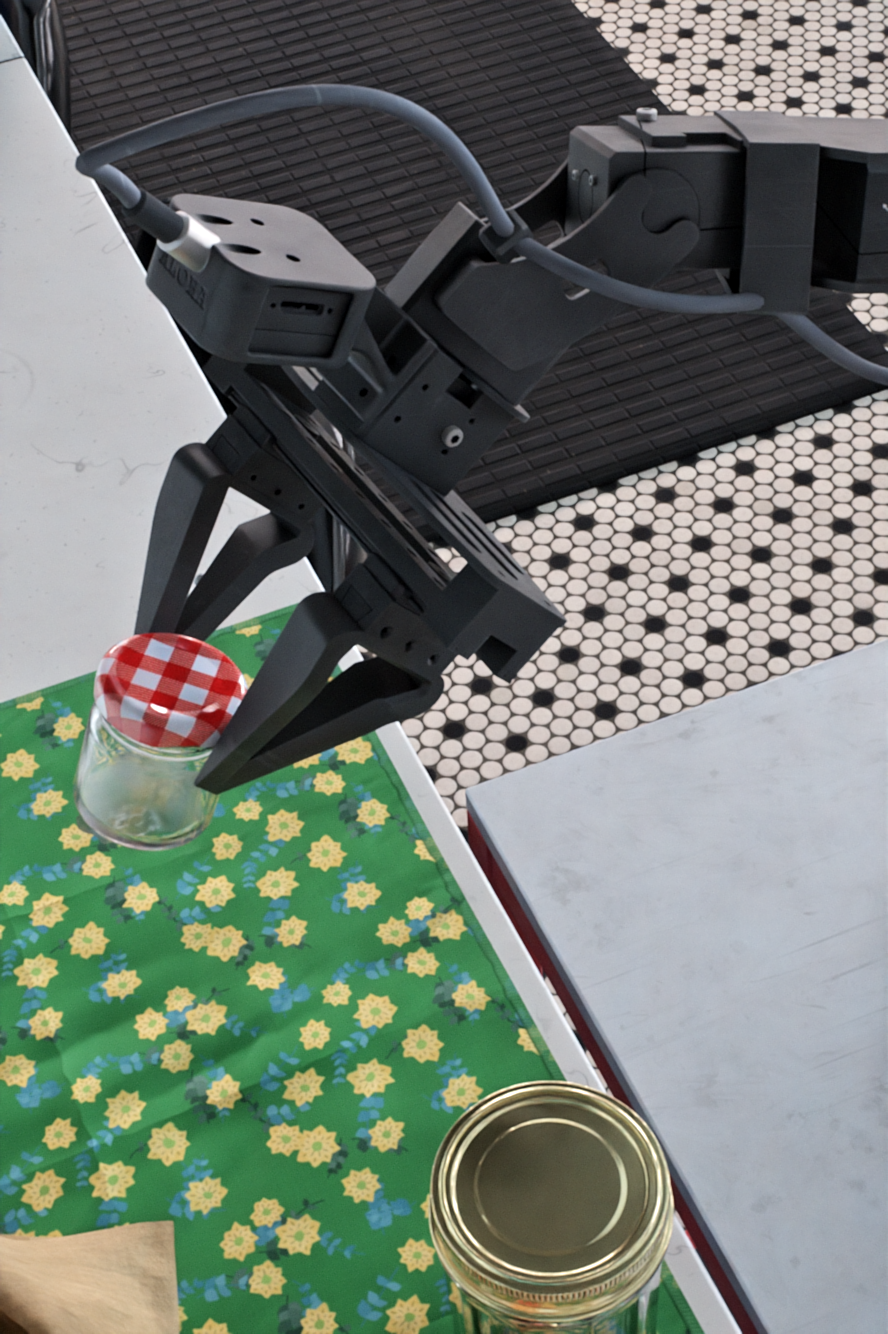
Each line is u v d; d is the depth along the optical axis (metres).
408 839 0.902
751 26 2.963
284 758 0.664
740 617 2.237
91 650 0.983
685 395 2.461
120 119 2.875
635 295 0.612
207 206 0.590
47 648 0.985
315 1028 0.843
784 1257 0.935
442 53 2.945
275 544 0.702
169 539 0.682
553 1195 0.668
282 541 0.704
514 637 0.622
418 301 0.632
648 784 1.110
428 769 2.122
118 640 0.987
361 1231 0.785
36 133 1.256
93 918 0.883
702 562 2.292
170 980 0.861
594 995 1.027
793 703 1.142
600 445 2.412
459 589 0.613
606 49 2.933
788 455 2.396
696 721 1.137
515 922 1.165
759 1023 1.013
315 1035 0.841
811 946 1.040
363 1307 0.766
